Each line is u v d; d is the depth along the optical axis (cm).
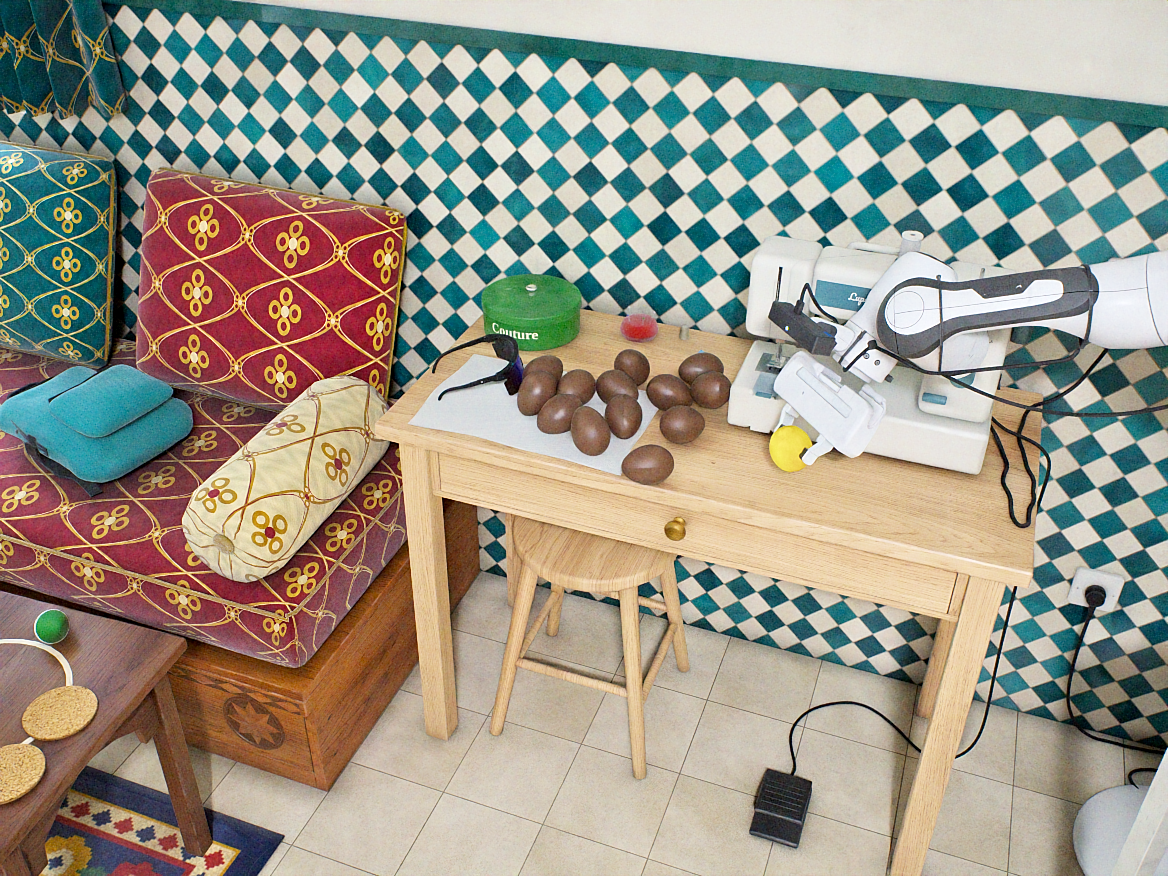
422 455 181.4
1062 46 162.3
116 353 248.0
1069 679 215.5
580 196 202.0
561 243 208.4
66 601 209.7
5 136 242.8
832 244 190.1
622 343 201.2
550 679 233.2
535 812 205.6
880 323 141.6
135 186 237.4
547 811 205.8
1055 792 211.2
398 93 204.0
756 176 188.5
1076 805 208.8
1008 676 224.4
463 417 179.9
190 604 190.9
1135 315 128.7
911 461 170.1
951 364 144.1
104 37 215.6
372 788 209.5
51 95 223.6
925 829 185.7
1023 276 133.1
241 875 193.1
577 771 213.5
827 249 167.9
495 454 172.3
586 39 186.5
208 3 207.4
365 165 214.5
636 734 207.8
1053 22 161.1
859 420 148.7
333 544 196.9
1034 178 173.1
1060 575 208.1
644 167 194.7
